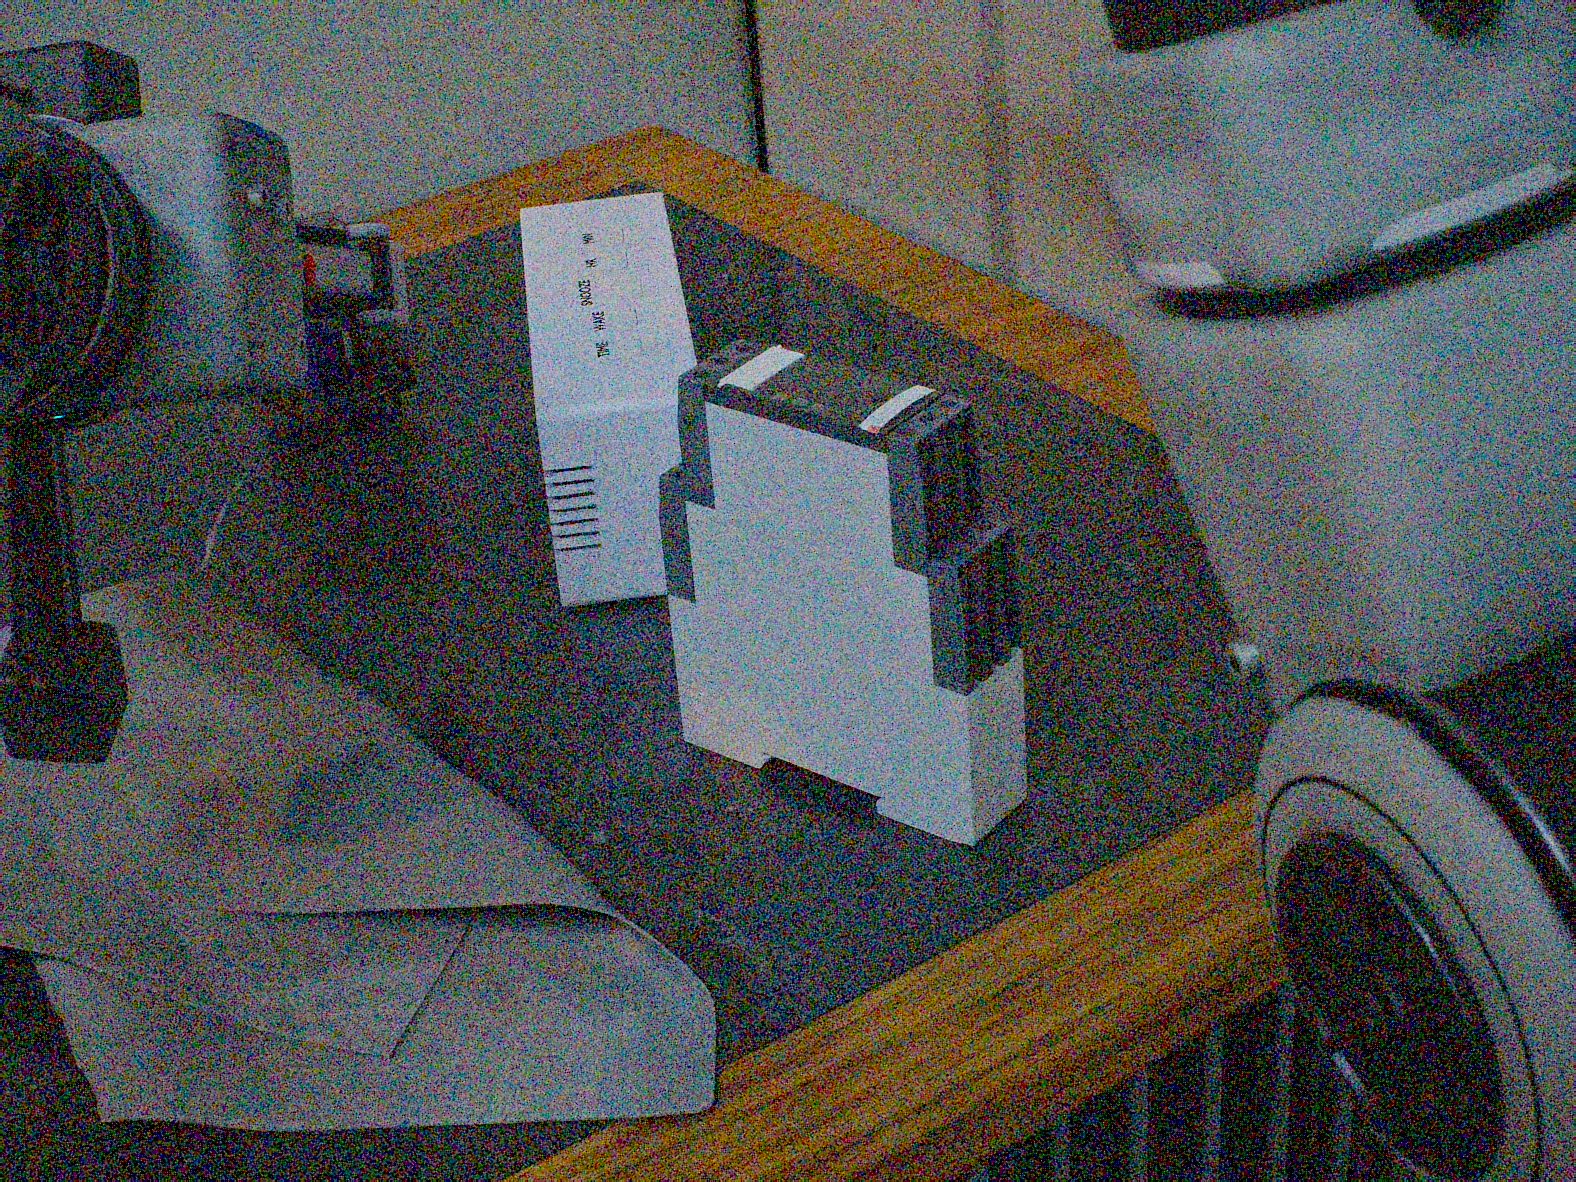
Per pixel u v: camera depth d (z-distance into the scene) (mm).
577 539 720
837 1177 543
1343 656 377
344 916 617
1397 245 353
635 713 687
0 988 608
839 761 642
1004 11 943
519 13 1015
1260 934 598
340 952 607
